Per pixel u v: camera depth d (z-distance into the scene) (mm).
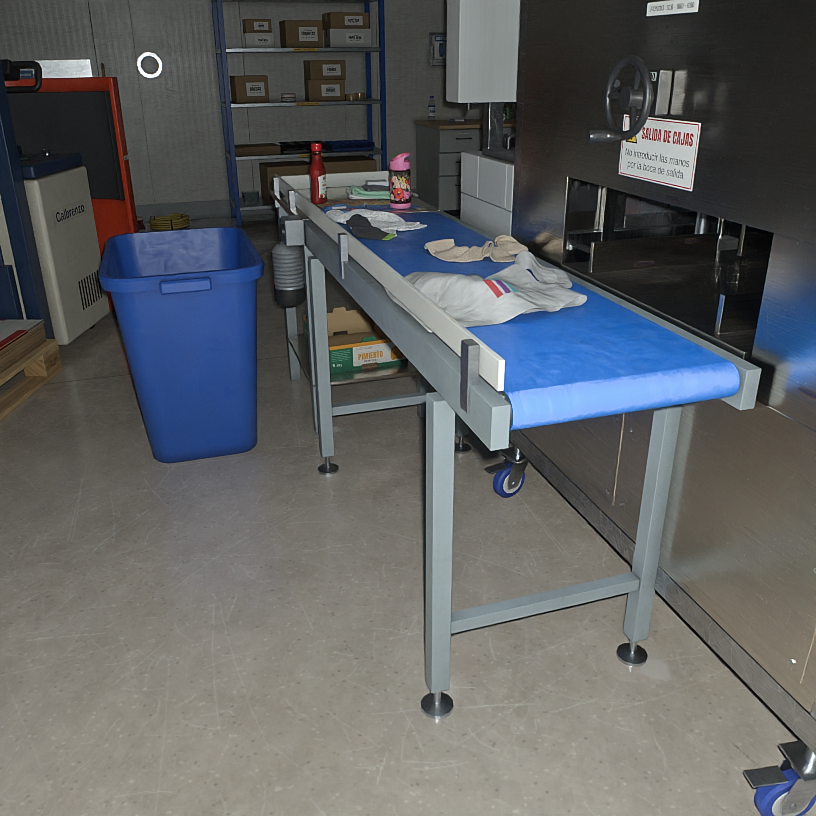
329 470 2489
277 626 1816
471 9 2213
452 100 2351
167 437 2504
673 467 1495
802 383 1152
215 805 1371
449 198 6556
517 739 1506
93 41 5857
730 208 1251
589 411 1142
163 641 1768
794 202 1119
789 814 1309
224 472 2504
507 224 2093
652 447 1499
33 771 1435
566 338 1334
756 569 1301
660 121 1392
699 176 1313
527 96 1872
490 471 2263
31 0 5625
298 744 1497
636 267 1759
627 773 1429
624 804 1367
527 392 1120
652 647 1741
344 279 1892
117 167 4112
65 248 3446
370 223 2185
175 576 1995
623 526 1709
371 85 6632
